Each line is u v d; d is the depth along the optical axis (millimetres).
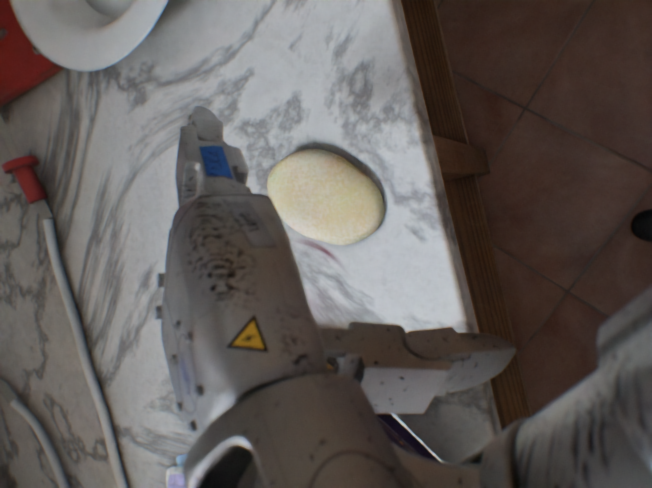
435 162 327
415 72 329
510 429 118
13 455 596
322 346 150
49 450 537
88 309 493
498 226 1136
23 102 501
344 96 334
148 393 466
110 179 454
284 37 350
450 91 966
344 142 338
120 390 485
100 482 519
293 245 368
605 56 997
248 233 158
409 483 117
